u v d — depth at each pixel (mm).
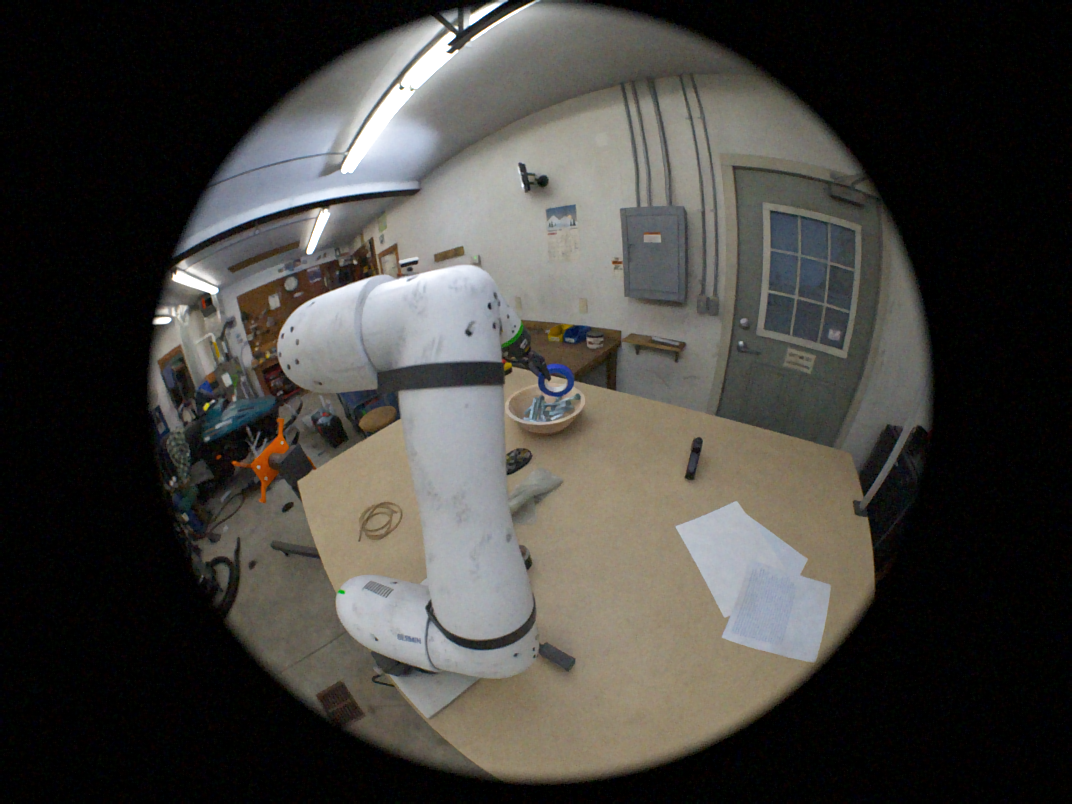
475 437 220
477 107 1135
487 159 1753
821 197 609
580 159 1363
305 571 1153
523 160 1590
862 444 866
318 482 814
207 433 1350
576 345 1805
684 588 439
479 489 223
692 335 1494
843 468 546
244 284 2898
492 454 233
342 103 606
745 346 1288
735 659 253
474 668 205
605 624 406
